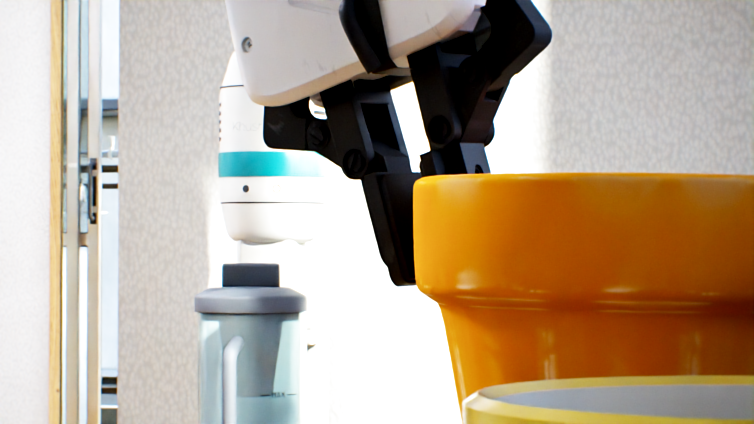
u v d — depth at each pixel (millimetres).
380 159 709
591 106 1636
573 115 1638
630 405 298
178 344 1697
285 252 1542
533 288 615
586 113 1636
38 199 3662
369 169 707
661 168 1625
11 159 3672
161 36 1702
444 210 641
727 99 1616
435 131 691
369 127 732
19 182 3668
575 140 1638
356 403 1669
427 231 652
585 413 236
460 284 635
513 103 1647
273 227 1535
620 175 606
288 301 1472
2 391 3671
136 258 1704
